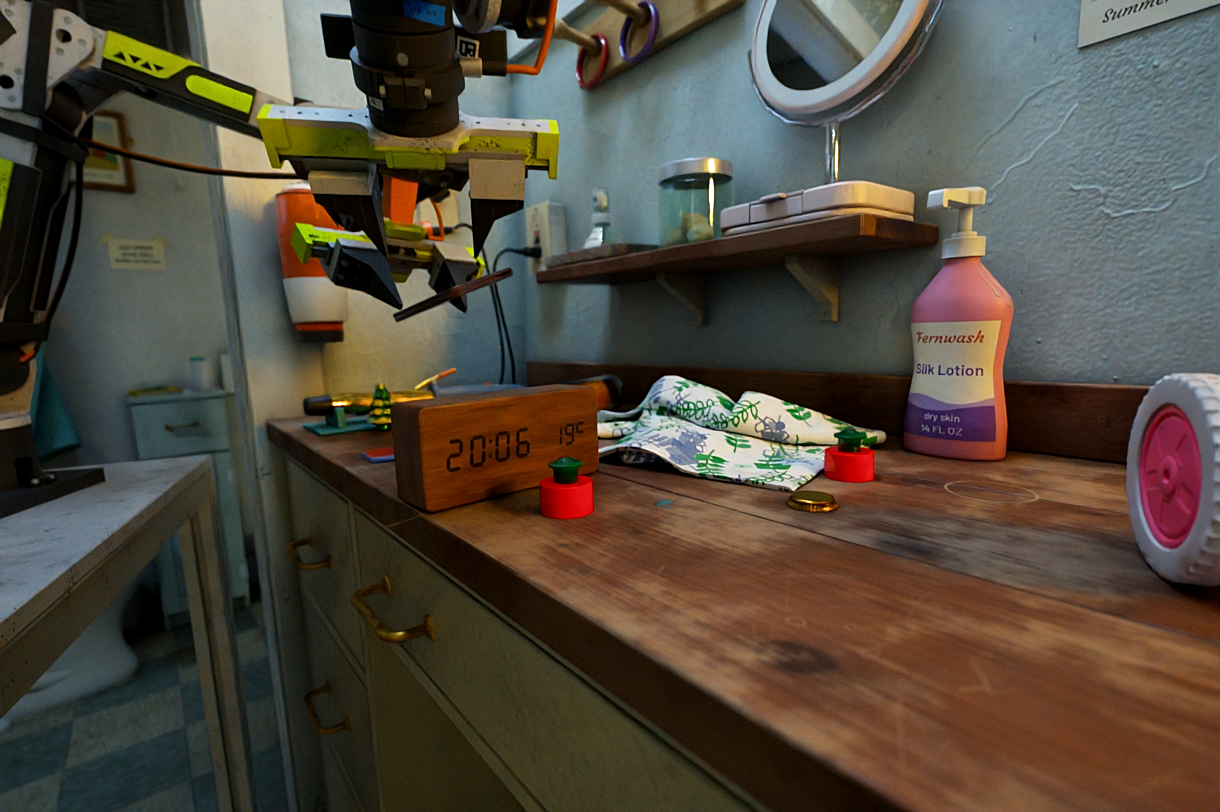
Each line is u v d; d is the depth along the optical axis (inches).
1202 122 15.73
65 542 17.79
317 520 29.17
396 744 25.44
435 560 14.57
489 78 40.82
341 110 14.83
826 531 12.77
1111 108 17.12
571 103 36.81
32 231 21.86
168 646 73.61
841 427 20.86
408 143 14.27
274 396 33.82
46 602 14.65
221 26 30.64
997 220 19.67
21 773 52.51
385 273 20.64
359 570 23.80
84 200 74.37
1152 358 17.07
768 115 25.99
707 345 30.38
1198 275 16.13
